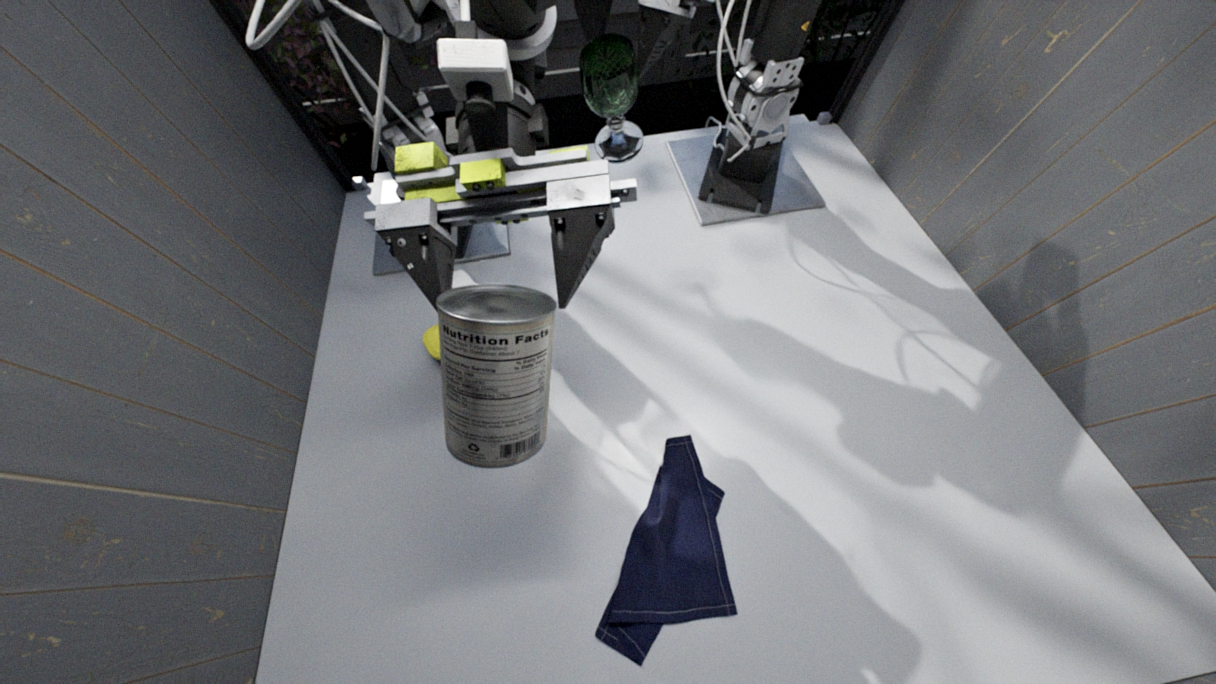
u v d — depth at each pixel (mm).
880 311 596
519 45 252
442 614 427
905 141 677
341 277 660
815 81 2293
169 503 351
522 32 249
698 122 2219
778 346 572
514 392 257
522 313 256
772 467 491
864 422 515
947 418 514
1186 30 376
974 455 490
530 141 284
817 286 622
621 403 537
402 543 462
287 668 408
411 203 276
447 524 470
